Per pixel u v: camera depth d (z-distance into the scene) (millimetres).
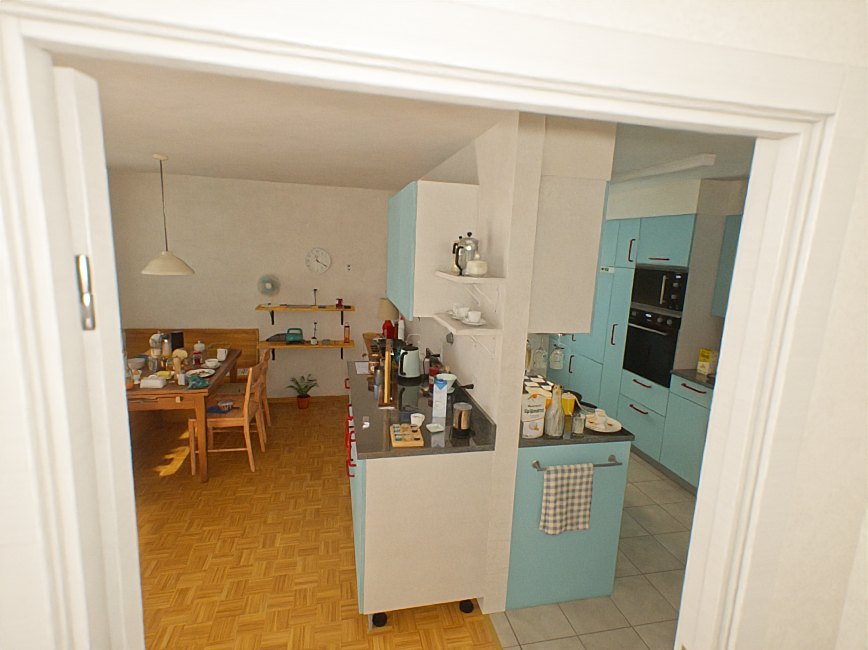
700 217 3345
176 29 418
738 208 3292
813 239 612
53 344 452
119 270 4357
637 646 2087
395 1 442
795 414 664
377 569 2042
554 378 5413
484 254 2201
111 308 584
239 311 4670
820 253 619
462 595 2173
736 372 714
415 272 2281
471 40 465
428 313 2337
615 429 2220
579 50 492
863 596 760
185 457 3646
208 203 4420
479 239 2277
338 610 2207
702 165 2497
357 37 441
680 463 3465
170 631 2062
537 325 2017
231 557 2539
